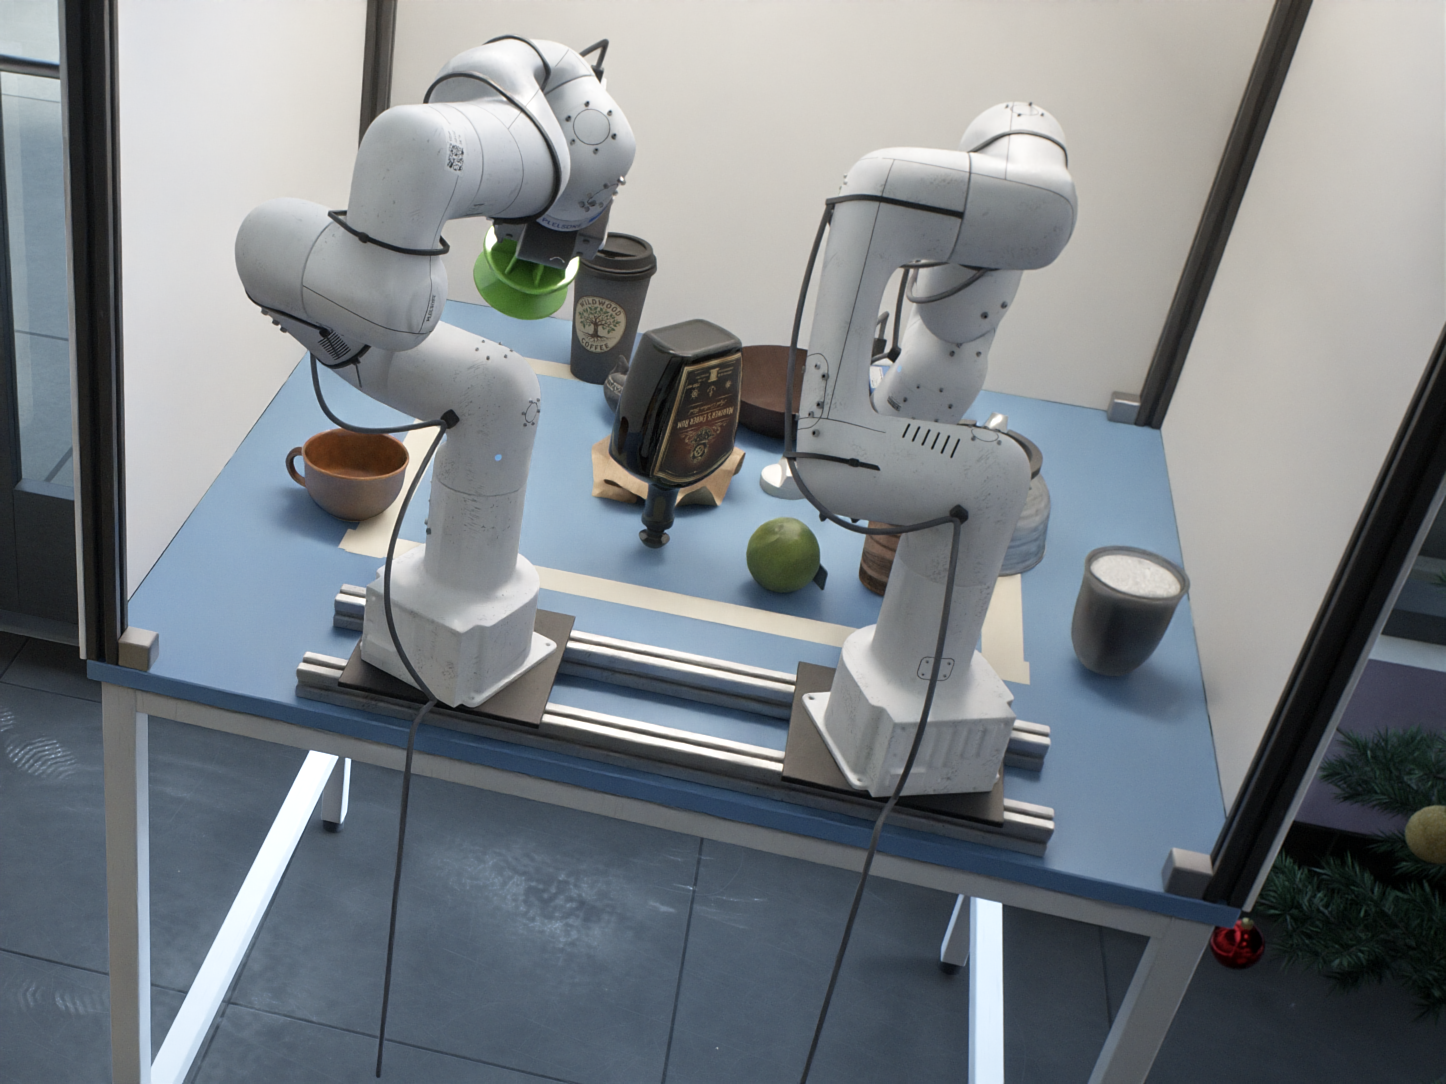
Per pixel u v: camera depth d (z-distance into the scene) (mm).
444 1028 2509
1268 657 1530
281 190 1941
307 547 1825
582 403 2113
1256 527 1649
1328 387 1524
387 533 1855
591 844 2840
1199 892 1460
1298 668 1350
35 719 3021
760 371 2148
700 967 2632
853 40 2022
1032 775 1586
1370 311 1456
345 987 2562
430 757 1613
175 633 1691
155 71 1513
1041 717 1657
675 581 1811
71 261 1427
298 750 2992
